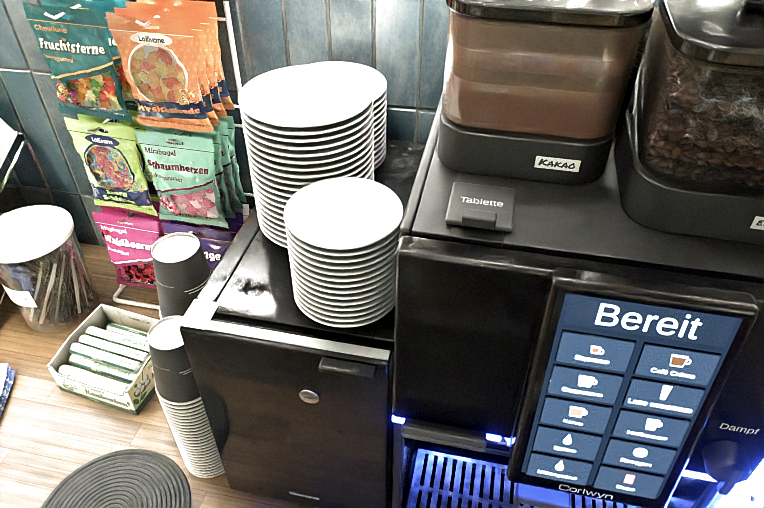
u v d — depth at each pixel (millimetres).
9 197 1236
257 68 926
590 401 467
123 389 931
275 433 726
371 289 596
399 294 483
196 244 786
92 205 1199
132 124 955
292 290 673
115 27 810
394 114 928
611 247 454
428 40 842
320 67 697
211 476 873
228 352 640
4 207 1264
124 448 911
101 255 1246
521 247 458
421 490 774
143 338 1029
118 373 952
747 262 441
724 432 506
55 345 1064
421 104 907
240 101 632
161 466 883
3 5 952
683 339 418
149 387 968
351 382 627
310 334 628
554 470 514
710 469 507
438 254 452
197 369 673
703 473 547
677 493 680
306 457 747
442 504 754
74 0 845
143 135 905
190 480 872
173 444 916
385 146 857
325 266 562
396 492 739
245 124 631
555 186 515
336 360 603
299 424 701
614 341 428
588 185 516
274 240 712
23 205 1243
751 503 570
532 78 491
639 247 454
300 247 570
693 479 641
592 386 455
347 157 648
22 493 857
